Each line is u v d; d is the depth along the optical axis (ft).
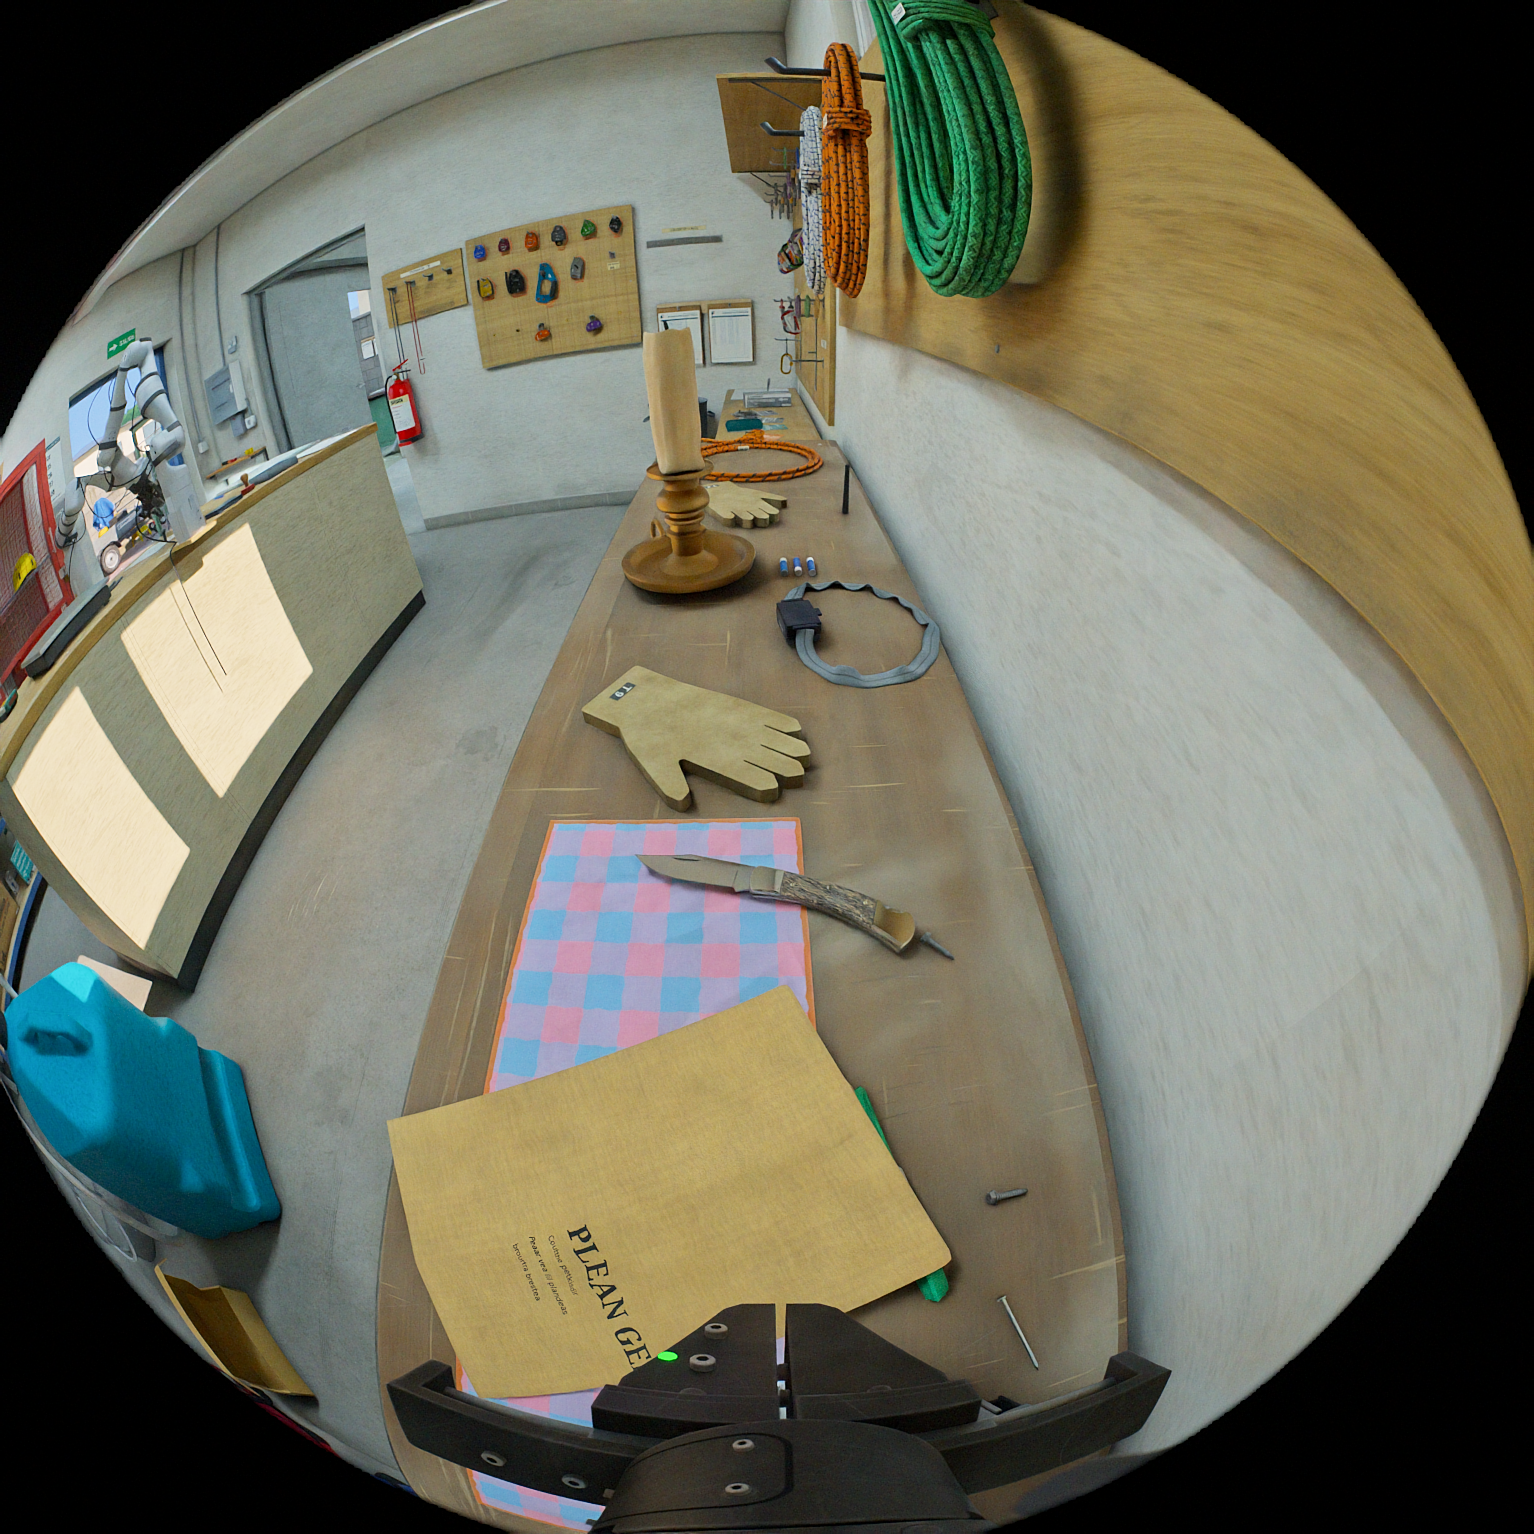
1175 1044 0.843
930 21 0.331
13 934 2.625
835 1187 0.871
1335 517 0.421
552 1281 0.754
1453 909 0.266
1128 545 1.021
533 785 1.725
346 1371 1.356
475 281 7.021
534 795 1.694
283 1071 3.023
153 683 3.131
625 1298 0.743
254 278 5.608
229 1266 1.640
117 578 3.321
